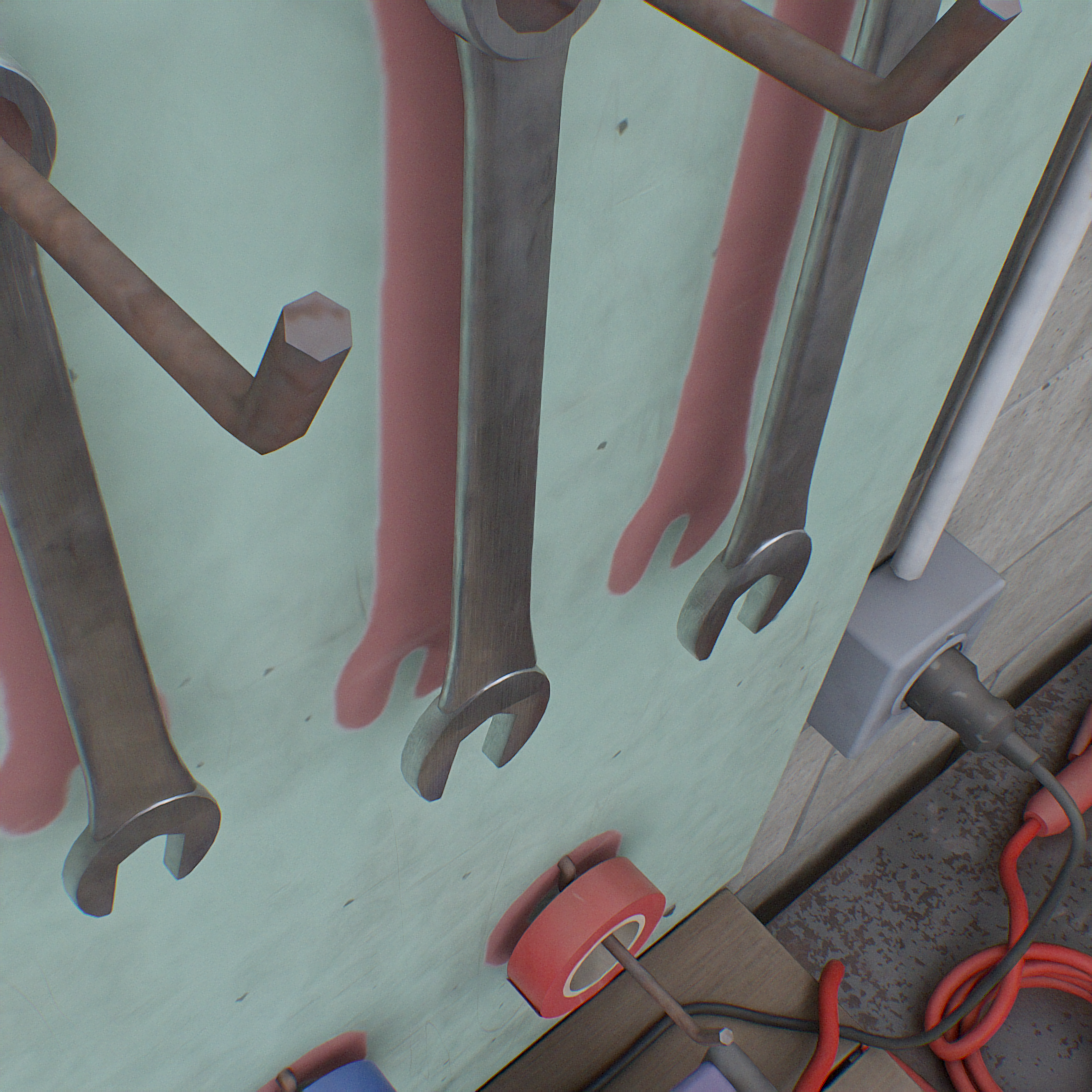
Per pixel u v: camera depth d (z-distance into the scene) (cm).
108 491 22.9
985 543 80.7
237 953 38.1
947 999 97.3
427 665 34.5
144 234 20.0
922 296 40.5
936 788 110.1
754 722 57.6
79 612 21.0
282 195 21.3
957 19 14.3
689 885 68.6
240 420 11.9
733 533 35.6
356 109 21.2
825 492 45.7
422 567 31.3
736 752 58.7
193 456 23.8
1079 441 80.1
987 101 35.2
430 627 33.3
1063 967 98.3
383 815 38.6
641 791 53.3
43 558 19.8
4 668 24.0
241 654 28.7
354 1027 48.6
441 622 33.5
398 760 37.0
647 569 39.9
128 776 24.4
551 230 23.0
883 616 66.4
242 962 38.7
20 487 18.7
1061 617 114.1
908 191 35.5
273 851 35.5
